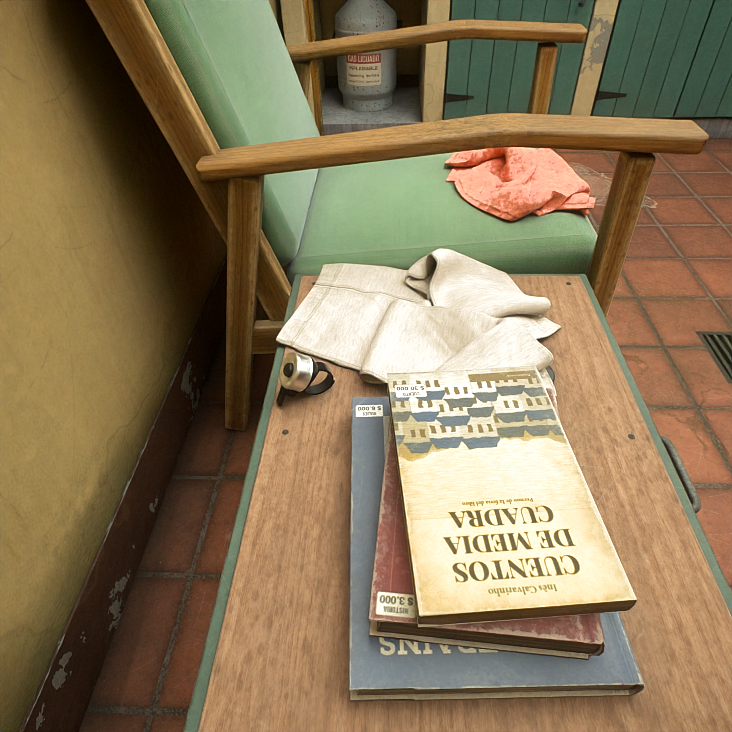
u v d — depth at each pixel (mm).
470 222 925
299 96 1089
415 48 2469
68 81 717
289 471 514
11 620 617
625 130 672
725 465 1036
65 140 712
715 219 1730
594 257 833
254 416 1162
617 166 738
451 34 1105
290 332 660
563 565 359
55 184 691
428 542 373
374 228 949
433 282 681
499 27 1095
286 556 451
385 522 407
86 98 760
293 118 991
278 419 563
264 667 388
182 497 1016
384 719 363
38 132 658
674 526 461
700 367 1235
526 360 558
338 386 596
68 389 723
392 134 706
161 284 1011
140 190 924
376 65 2194
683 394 1174
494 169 1011
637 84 2070
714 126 2182
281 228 871
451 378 492
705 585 423
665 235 1665
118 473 857
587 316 675
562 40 1106
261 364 1283
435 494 401
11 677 618
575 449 524
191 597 876
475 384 485
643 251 1602
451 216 940
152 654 814
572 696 368
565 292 713
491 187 981
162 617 854
